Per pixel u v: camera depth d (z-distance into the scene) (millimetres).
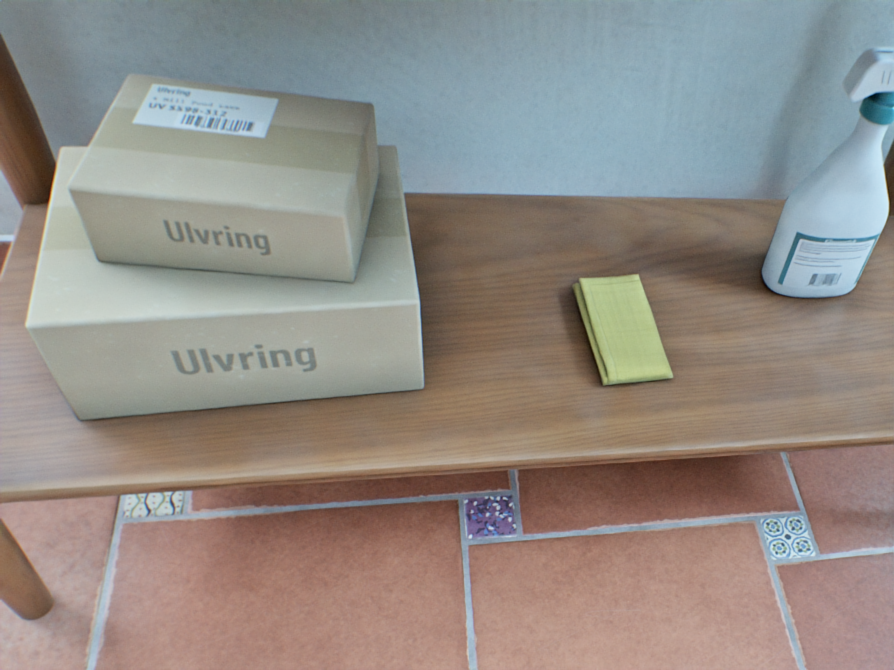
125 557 817
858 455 1061
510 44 865
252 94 690
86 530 826
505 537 906
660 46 900
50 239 652
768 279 923
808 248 875
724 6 879
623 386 812
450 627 835
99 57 795
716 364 851
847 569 958
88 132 849
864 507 1015
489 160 967
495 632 840
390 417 743
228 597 813
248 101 684
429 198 921
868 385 872
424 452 728
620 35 881
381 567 859
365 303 672
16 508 827
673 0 864
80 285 631
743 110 983
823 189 833
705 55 919
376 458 716
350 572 850
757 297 922
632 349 825
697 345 862
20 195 807
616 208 968
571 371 812
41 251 644
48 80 802
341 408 739
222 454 692
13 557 702
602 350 816
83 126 843
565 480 961
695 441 788
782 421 822
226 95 683
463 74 880
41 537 814
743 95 967
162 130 645
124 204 608
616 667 841
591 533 928
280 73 841
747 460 1024
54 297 621
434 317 821
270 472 691
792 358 876
